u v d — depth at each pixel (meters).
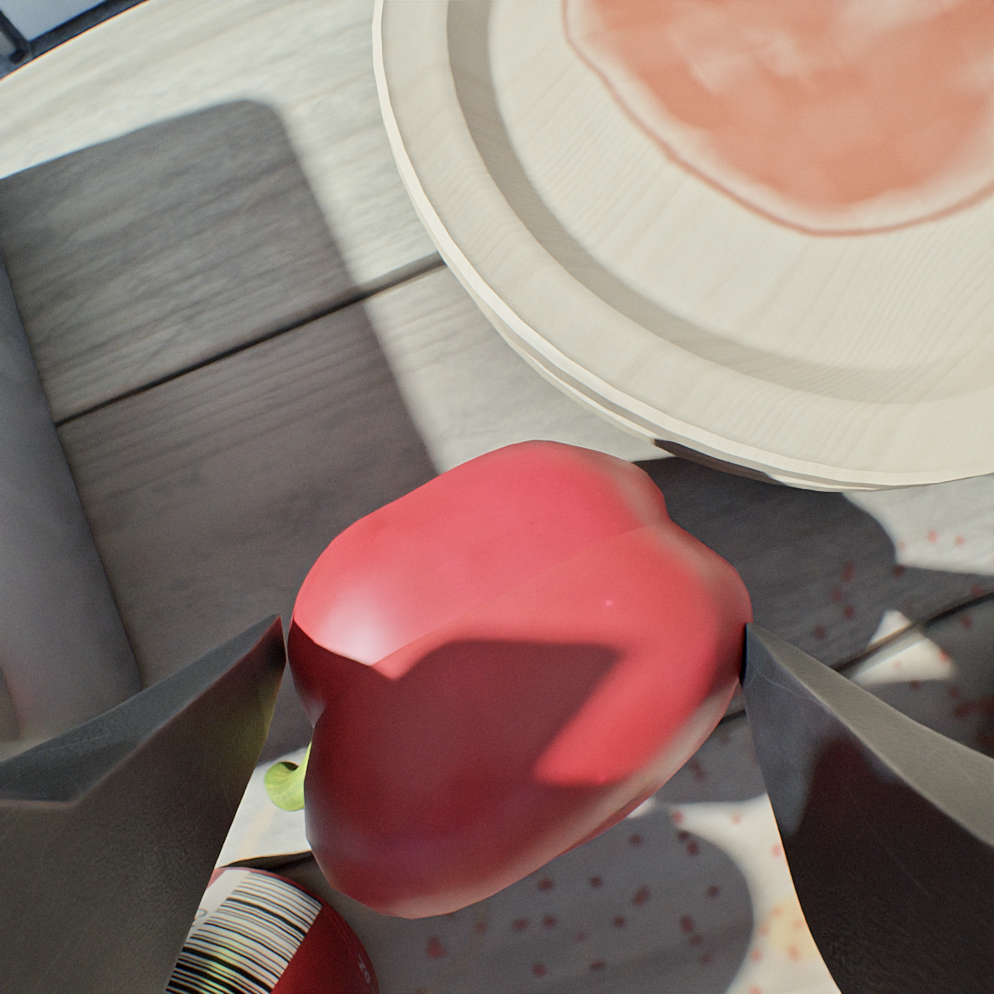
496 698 0.102
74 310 0.204
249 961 0.129
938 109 0.138
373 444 0.184
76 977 0.074
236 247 0.198
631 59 0.149
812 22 0.145
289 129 0.200
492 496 0.117
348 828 0.104
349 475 0.185
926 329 0.133
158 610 0.189
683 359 0.130
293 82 0.202
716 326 0.139
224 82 0.206
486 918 0.165
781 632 0.162
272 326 0.194
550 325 0.133
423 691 0.106
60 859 0.073
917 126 0.138
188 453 0.193
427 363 0.185
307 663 0.120
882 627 0.157
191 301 0.198
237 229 0.199
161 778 0.091
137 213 0.205
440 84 0.144
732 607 0.112
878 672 0.156
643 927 0.159
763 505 0.166
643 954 0.157
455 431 0.181
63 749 0.086
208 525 0.189
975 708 0.151
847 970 0.078
